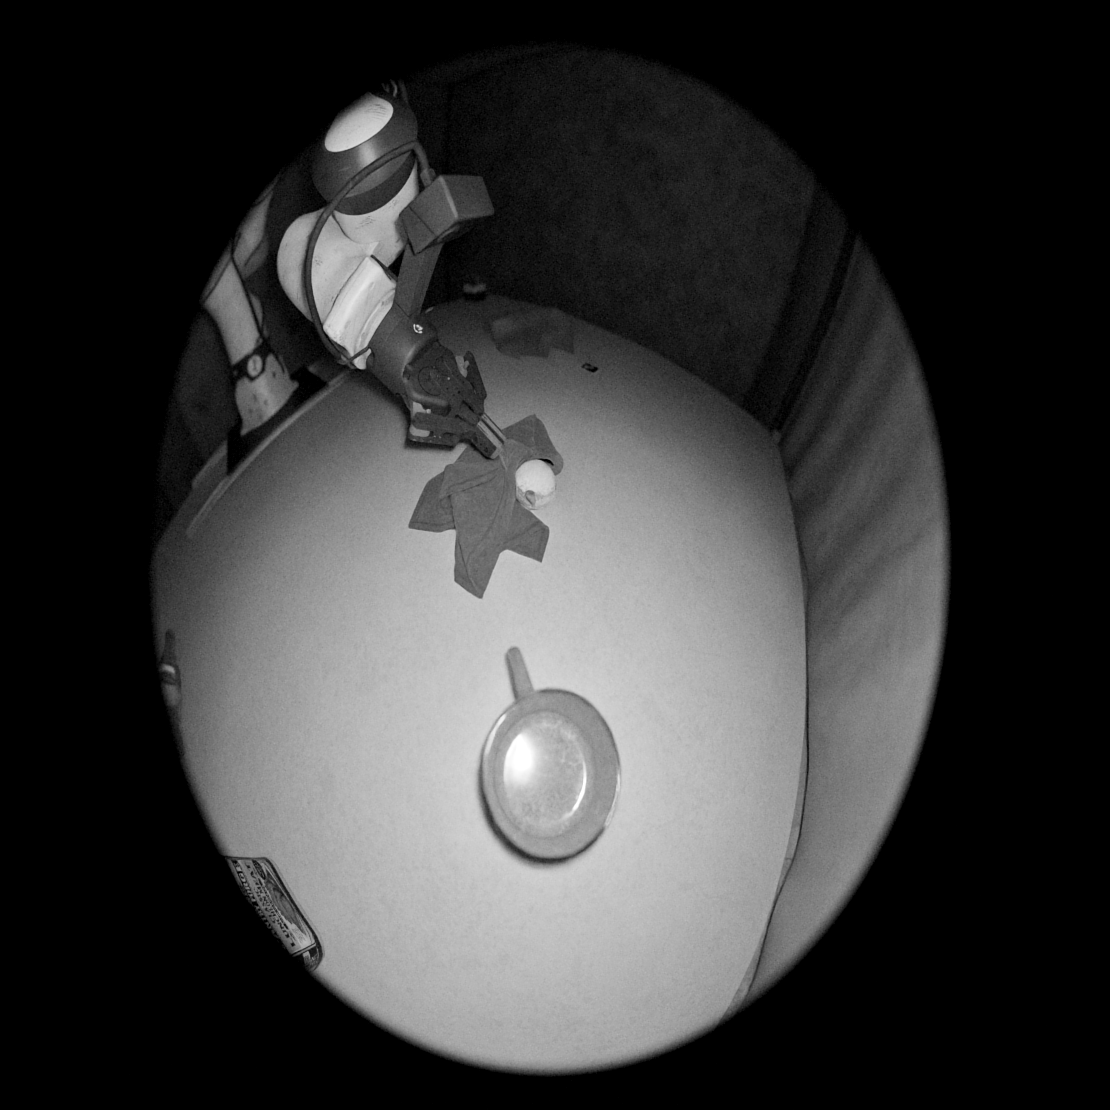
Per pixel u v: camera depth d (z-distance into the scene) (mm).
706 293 1161
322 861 114
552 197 1248
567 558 300
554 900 140
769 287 894
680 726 218
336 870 115
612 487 369
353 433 381
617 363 631
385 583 256
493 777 170
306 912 80
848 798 108
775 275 830
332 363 552
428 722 199
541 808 173
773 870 134
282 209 538
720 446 496
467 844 156
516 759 190
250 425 338
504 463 298
